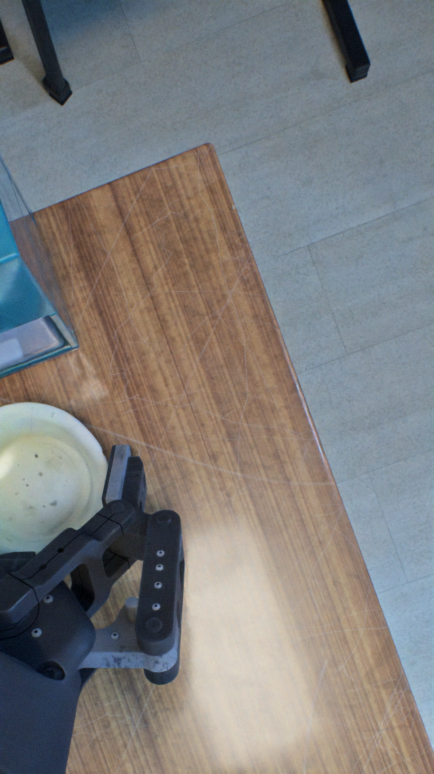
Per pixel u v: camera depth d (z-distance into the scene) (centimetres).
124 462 25.9
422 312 102.6
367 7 102.6
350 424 103.5
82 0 105.4
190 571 29.4
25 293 21.7
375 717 28.9
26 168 106.3
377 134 102.7
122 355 29.5
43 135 106.0
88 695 29.7
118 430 29.5
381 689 28.9
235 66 104.0
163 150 104.8
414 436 102.8
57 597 21.1
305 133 103.4
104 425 29.5
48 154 106.0
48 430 28.0
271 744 29.2
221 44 104.1
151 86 104.8
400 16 102.3
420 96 102.2
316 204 103.4
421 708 103.2
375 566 103.5
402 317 102.8
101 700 29.7
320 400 103.7
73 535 22.3
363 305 103.1
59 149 105.9
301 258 103.6
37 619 20.5
